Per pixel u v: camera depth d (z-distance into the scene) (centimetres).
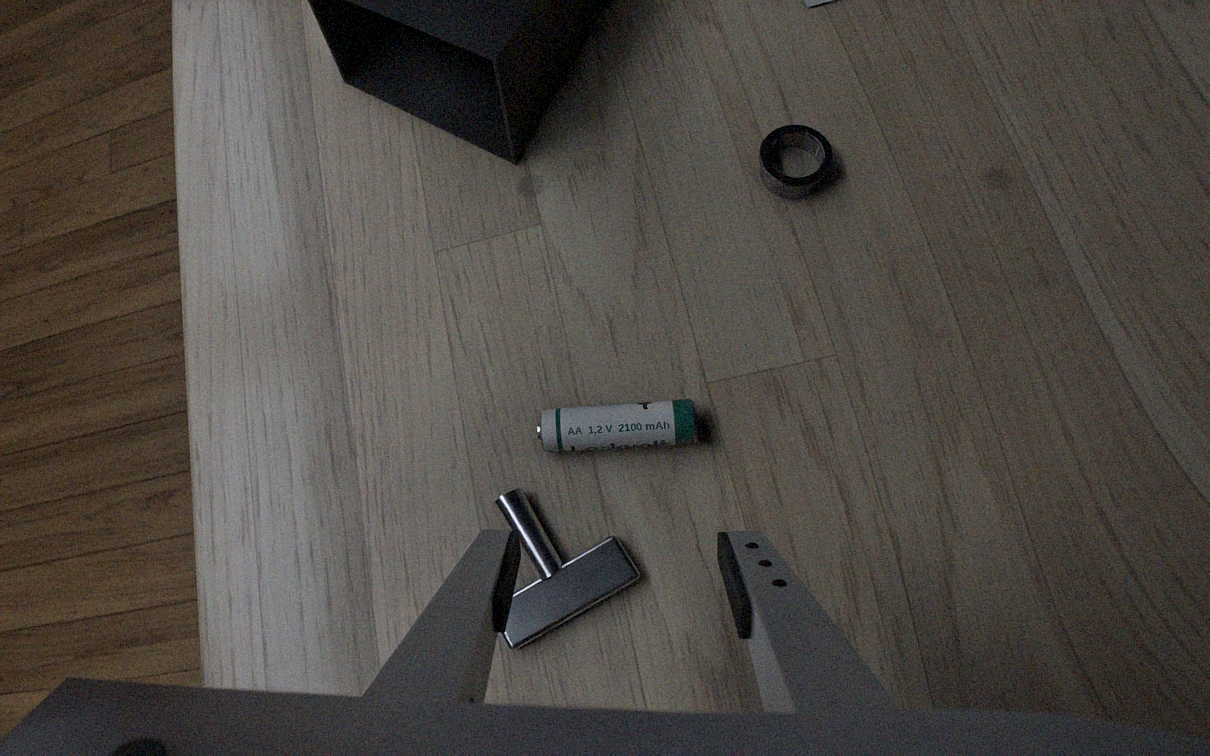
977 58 26.7
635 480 26.0
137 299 148.2
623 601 25.1
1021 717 7.1
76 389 146.3
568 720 8.0
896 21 27.9
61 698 9.2
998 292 24.5
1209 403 22.2
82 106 166.6
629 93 30.0
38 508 141.5
